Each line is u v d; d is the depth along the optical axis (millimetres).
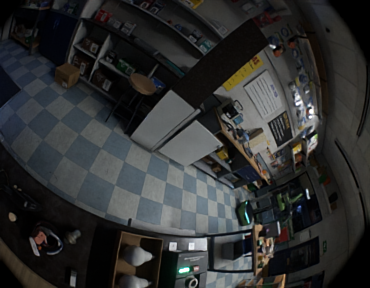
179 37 1115
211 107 1832
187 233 415
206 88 980
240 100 1664
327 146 1637
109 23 846
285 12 372
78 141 987
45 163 642
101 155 1114
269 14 572
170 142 1441
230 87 1541
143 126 1329
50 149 726
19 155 434
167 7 809
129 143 1445
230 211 2171
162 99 1075
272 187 3433
